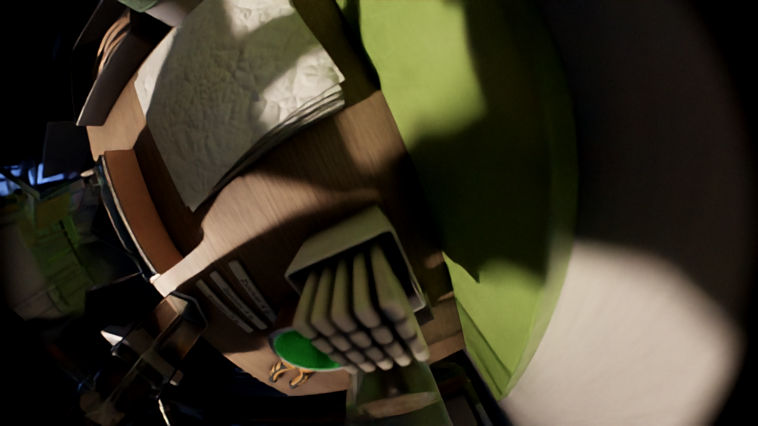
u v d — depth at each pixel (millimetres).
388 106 128
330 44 103
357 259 95
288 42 76
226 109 82
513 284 66
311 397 469
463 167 73
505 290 75
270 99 87
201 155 87
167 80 59
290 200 139
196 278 144
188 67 62
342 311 63
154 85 55
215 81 73
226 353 191
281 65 81
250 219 137
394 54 72
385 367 77
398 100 103
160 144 74
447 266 179
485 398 359
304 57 82
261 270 154
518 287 63
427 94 69
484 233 79
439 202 124
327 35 100
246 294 160
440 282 192
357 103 124
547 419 61
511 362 86
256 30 67
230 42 65
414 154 128
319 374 228
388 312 60
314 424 370
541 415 71
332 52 106
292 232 147
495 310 94
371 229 101
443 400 381
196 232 129
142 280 912
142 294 952
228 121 85
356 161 138
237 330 176
